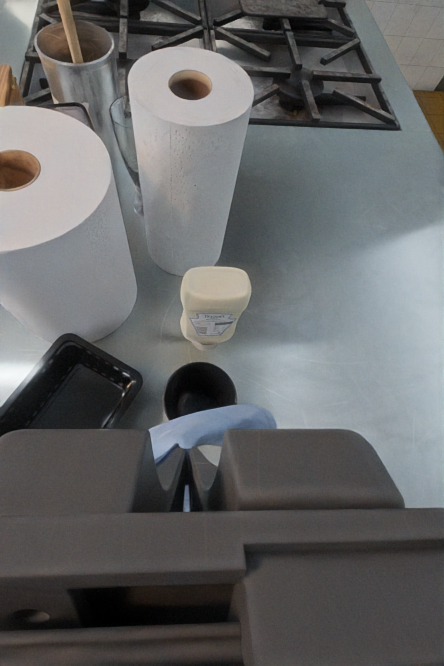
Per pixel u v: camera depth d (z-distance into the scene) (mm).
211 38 729
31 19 695
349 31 786
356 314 481
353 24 824
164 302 457
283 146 613
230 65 304
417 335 477
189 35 711
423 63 2191
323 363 444
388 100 707
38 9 706
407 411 429
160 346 431
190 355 430
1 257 242
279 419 408
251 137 614
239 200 547
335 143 631
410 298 502
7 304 324
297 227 536
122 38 679
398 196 590
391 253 534
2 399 385
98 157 282
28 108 297
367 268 517
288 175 583
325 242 530
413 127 677
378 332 472
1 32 666
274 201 554
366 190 587
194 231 387
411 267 527
